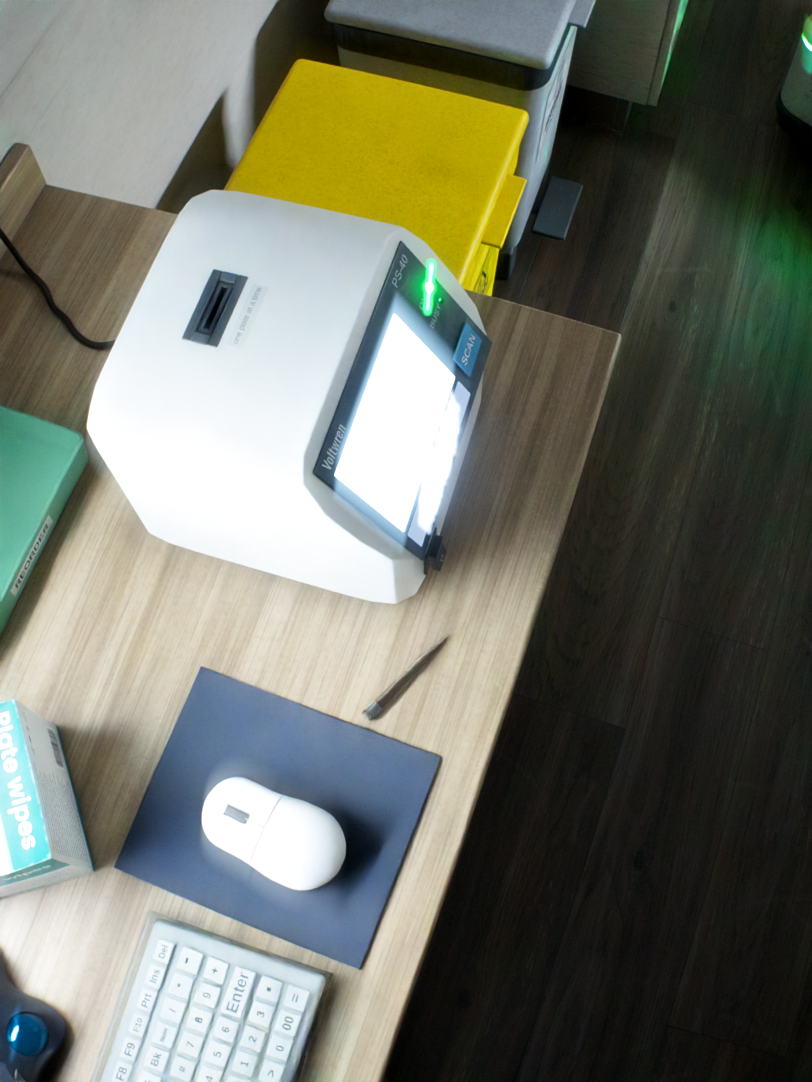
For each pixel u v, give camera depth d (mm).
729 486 1738
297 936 778
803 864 1522
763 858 1527
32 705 843
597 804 1560
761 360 1822
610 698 1616
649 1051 1431
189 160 1380
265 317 730
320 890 790
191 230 758
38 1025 729
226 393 710
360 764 824
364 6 1387
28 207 1012
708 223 1926
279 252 750
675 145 1993
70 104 1053
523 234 1915
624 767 1579
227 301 734
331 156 1289
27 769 726
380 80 1335
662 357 1823
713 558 1694
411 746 830
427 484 792
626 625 1656
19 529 893
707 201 1944
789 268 1892
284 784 819
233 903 787
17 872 705
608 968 1475
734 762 1579
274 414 704
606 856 1532
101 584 880
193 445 702
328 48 1739
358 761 825
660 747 1588
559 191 1862
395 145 1294
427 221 1252
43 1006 750
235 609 872
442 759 829
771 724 1598
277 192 1270
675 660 1636
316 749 829
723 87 2051
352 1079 743
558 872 1525
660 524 1715
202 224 760
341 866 797
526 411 934
